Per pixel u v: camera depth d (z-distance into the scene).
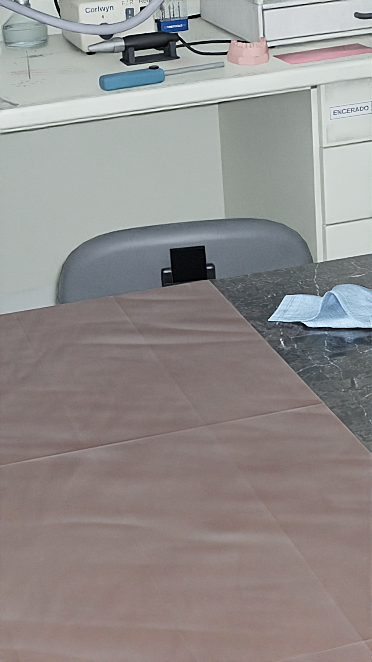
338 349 1.415
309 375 1.363
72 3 2.451
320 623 0.985
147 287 1.876
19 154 2.720
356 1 2.398
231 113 2.730
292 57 2.316
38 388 1.377
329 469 1.187
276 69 2.250
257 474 1.188
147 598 1.029
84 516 1.144
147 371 1.396
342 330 1.458
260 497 1.152
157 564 1.070
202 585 1.039
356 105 2.327
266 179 2.602
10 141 2.707
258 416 1.288
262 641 0.971
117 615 1.011
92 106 2.163
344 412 1.285
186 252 1.834
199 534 1.106
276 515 1.124
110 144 2.766
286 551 1.074
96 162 2.770
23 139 2.713
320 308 1.469
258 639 0.973
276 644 0.966
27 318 1.546
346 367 1.374
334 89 2.307
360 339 1.434
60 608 1.025
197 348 1.439
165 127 2.787
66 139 2.737
